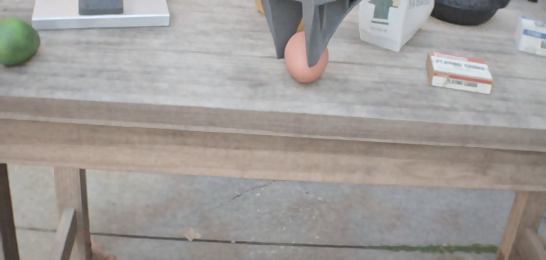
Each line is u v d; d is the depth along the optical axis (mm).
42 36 943
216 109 825
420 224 2027
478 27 1148
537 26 1071
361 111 849
